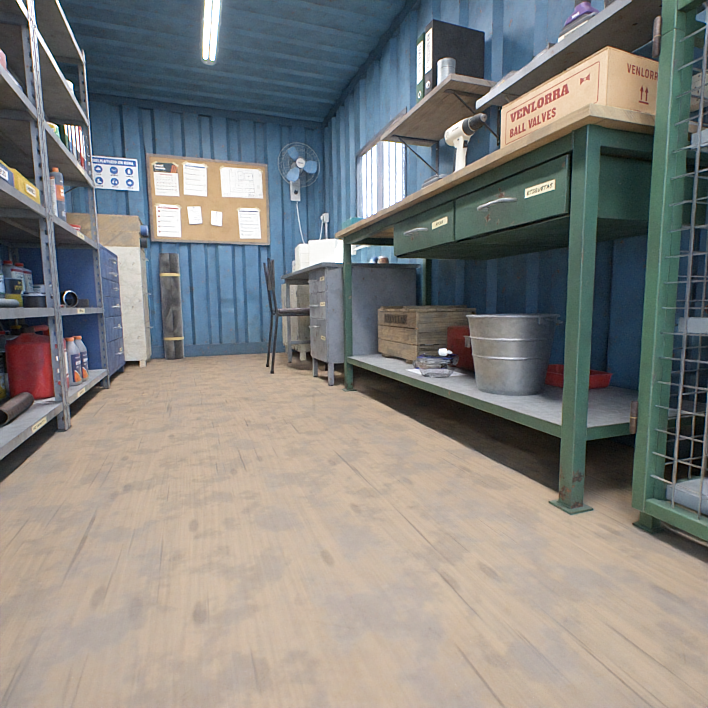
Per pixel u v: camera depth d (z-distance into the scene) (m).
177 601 0.753
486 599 0.748
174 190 4.244
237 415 2.036
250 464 1.402
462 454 1.469
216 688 0.581
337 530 0.984
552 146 1.056
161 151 4.190
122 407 2.232
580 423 1.040
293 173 4.403
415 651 0.638
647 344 0.913
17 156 2.119
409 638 0.663
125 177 4.107
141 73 3.667
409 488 1.203
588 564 0.844
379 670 0.606
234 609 0.732
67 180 2.599
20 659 0.633
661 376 0.923
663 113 0.859
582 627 0.681
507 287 2.077
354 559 0.871
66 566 0.860
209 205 4.363
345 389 2.598
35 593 0.780
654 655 0.625
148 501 1.144
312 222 4.775
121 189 4.106
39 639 0.671
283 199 4.646
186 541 0.946
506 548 0.903
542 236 1.347
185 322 4.451
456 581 0.798
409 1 2.804
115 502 1.141
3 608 0.742
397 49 3.072
